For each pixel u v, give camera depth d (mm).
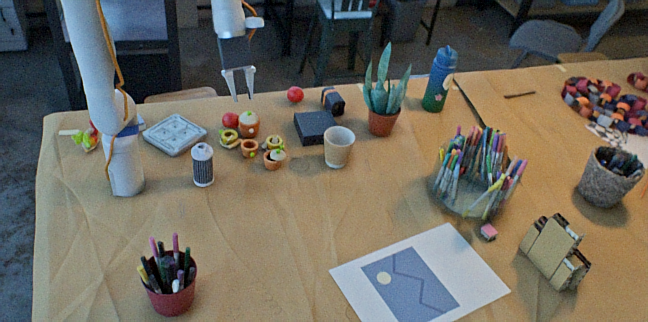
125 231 1487
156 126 1803
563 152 1992
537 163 1909
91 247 1435
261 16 4368
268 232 1544
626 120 2145
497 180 1579
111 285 1357
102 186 1601
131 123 1470
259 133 1869
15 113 3141
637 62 2598
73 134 1754
